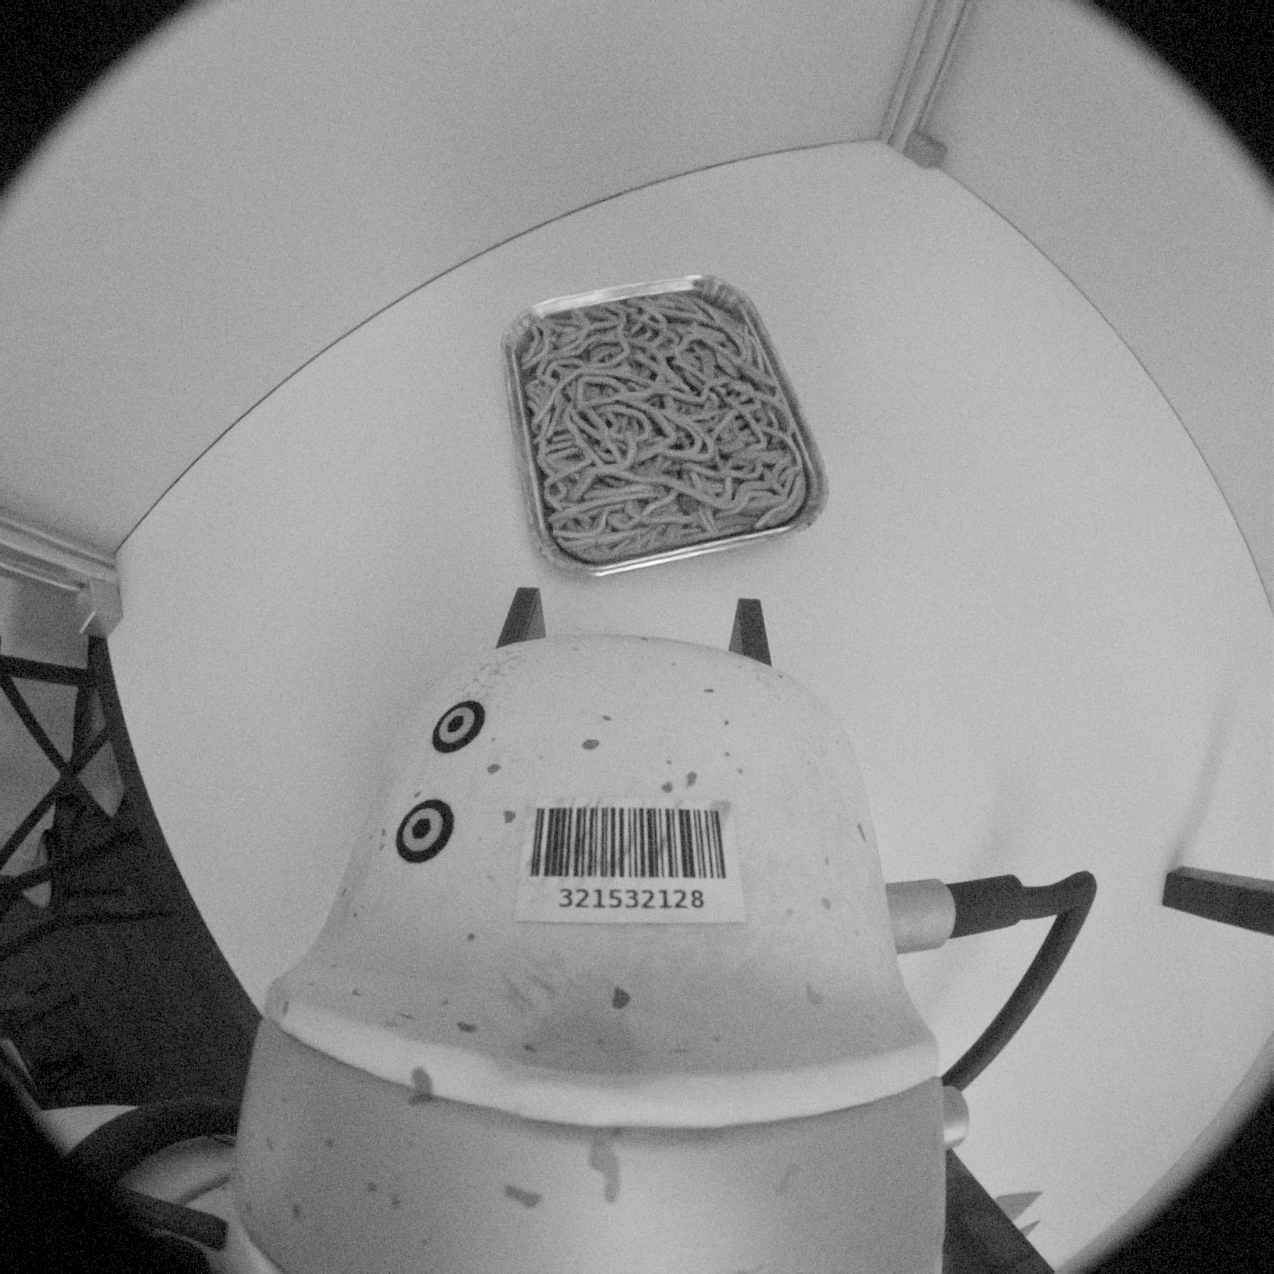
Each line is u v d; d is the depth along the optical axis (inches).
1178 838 7.61
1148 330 8.99
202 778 8.31
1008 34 4.76
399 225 8.30
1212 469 9.28
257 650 8.77
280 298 7.92
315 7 2.51
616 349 7.86
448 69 5.25
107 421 6.62
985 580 8.80
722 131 9.83
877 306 9.99
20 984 33.04
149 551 9.27
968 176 10.87
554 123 7.74
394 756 2.44
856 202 10.82
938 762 8.24
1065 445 9.37
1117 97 3.90
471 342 9.87
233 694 8.62
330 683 8.64
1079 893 2.23
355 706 8.56
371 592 8.92
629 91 7.58
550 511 7.98
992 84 6.94
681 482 7.35
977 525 9.00
